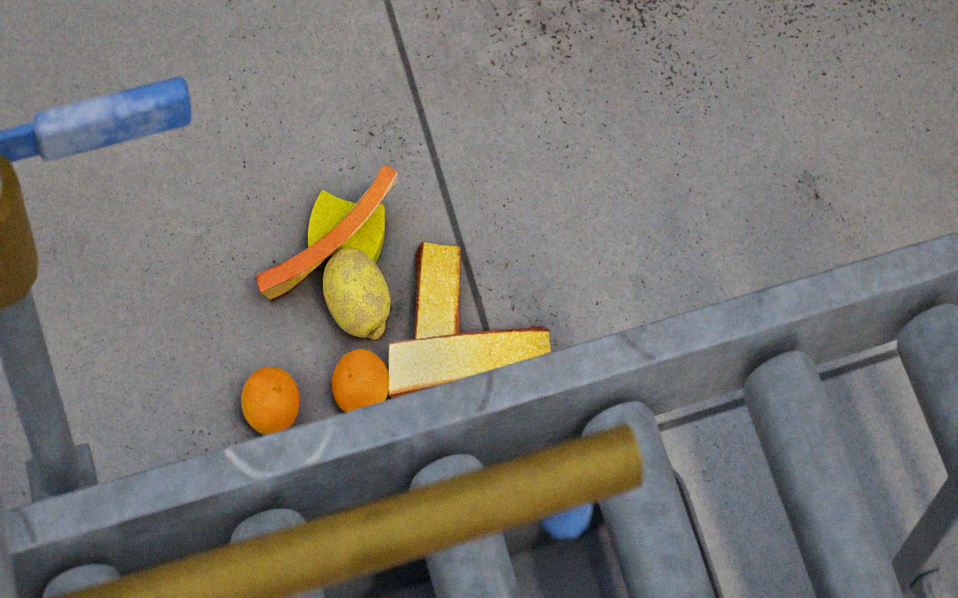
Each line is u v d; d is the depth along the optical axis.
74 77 2.027
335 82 2.051
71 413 1.825
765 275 1.970
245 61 2.055
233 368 1.865
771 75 2.105
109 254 1.919
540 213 1.986
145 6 2.083
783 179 2.034
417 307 1.884
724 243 1.986
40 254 1.912
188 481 0.939
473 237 1.965
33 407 0.870
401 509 0.476
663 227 1.990
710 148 2.047
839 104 2.093
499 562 0.955
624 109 2.064
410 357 1.831
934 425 1.036
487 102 2.053
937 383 1.034
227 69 2.048
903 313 1.065
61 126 0.774
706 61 2.107
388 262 1.941
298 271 1.861
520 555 1.118
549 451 0.489
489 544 0.958
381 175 1.865
